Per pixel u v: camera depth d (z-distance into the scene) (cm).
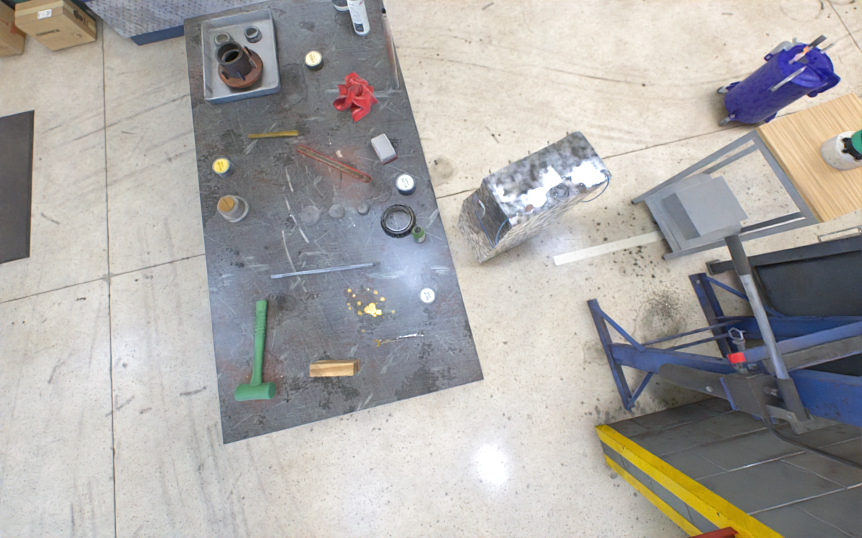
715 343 179.5
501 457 170.9
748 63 216.6
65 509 172.7
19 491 175.4
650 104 212.5
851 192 113.6
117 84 230.4
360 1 114.9
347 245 109.7
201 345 188.9
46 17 217.1
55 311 196.2
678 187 184.0
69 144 221.1
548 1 233.1
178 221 206.2
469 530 164.3
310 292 106.7
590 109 213.2
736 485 106.6
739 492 103.3
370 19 129.6
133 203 209.9
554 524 163.6
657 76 216.8
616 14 228.6
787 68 171.3
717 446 129.8
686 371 112.7
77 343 191.6
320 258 109.0
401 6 236.6
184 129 220.5
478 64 223.7
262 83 124.5
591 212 198.1
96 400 184.2
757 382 88.0
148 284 197.9
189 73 127.0
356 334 103.2
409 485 169.6
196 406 181.7
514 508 165.7
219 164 114.2
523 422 174.2
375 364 101.1
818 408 81.4
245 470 173.8
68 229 207.6
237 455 175.5
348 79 122.3
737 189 198.1
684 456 128.6
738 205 170.2
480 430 174.1
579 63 221.1
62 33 228.5
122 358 188.8
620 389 173.3
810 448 79.4
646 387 175.8
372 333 103.1
